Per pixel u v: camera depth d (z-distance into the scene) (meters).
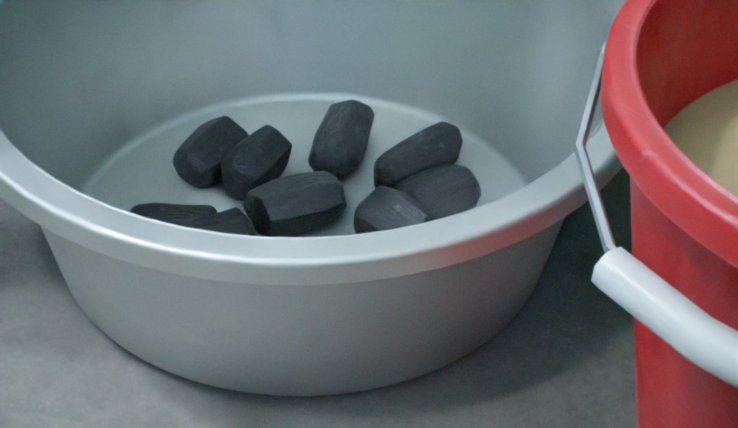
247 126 0.920
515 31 0.875
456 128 0.879
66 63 0.858
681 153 0.530
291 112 0.930
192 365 0.755
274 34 0.925
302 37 0.927
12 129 0.796
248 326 0.722
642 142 0.536
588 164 0.582
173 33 0.905
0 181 0.705
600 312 0.810
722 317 0.545
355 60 0.930
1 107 0.786
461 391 0.768
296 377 0.748
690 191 0.517
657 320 0.531
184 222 0.813
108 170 0.888
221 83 0.928
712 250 0.517
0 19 0.804
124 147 0.902
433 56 0.914
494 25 0.885
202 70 0.921
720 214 0.509
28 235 0.851
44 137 0.839
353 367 0.746
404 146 0.864
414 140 0.868
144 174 0.886
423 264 0.674
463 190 0.844
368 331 0.728
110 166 0.891
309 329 0.721
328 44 0.929
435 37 0.909
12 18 0.815
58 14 0.849
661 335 0.531
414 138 0.869
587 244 0.850
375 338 0.733
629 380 0.775
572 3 0.836
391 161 0.857
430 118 0.926
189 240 0.673
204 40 0.915
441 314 0.738
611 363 0.783
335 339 0.728
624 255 0.547
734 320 0.541
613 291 0.543
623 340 0.795
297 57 0.932
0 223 0.858
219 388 0.768
